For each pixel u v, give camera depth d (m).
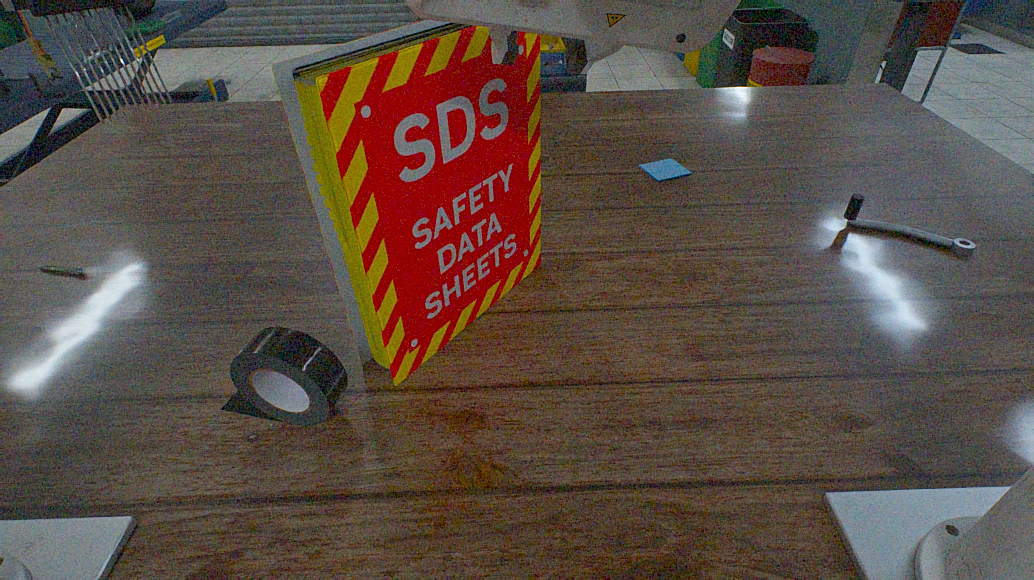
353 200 0.420
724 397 0.534
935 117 1.066
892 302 0.639
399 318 0.516
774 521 0.435
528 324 0.622
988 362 0.563
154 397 0.549
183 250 0.755
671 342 0.595
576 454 0.487
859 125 1.043
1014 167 0.896
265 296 0.672
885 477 0.463
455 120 0.480
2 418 0.532
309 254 0.741
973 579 0.351
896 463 0.473
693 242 0.745
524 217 0.635
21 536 0.426
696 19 0.337
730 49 3.175
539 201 0.649
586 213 0.810
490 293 0.634
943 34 3.078
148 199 0.871
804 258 0.711
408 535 0.432
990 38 4.490
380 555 0.420
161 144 1.039
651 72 3.983
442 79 0.450
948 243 0.717
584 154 0.968
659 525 0.434
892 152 0.949
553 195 0.855
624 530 0.432
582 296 0.659
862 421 0.508
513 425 0.513
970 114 3.251
